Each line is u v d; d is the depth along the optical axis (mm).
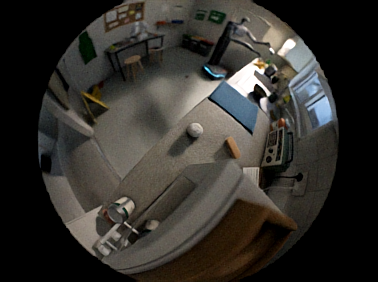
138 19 580
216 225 70
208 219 75
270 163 336
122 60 1368
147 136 1225
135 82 1438
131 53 1392
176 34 1688
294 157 287
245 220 50
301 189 142
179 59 1863
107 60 1026
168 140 354
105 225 228
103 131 1095
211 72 1596
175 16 960
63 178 493
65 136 793
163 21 917
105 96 1246
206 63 1601
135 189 280
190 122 392
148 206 270
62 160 639
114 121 1177
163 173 318
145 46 1493
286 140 316
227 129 418
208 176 114
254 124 450
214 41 1693
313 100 225
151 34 1021
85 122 897
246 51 1491
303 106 362
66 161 695
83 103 1071
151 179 303
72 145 840
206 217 75
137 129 1222
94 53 590
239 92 514
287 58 387
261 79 873
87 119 1005
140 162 312
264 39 768
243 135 429
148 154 326
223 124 421
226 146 393
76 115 661
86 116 1009
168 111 1384
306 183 132
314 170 113
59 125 734
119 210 161
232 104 466
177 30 1542
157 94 1437
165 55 1851
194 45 1905
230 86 511
